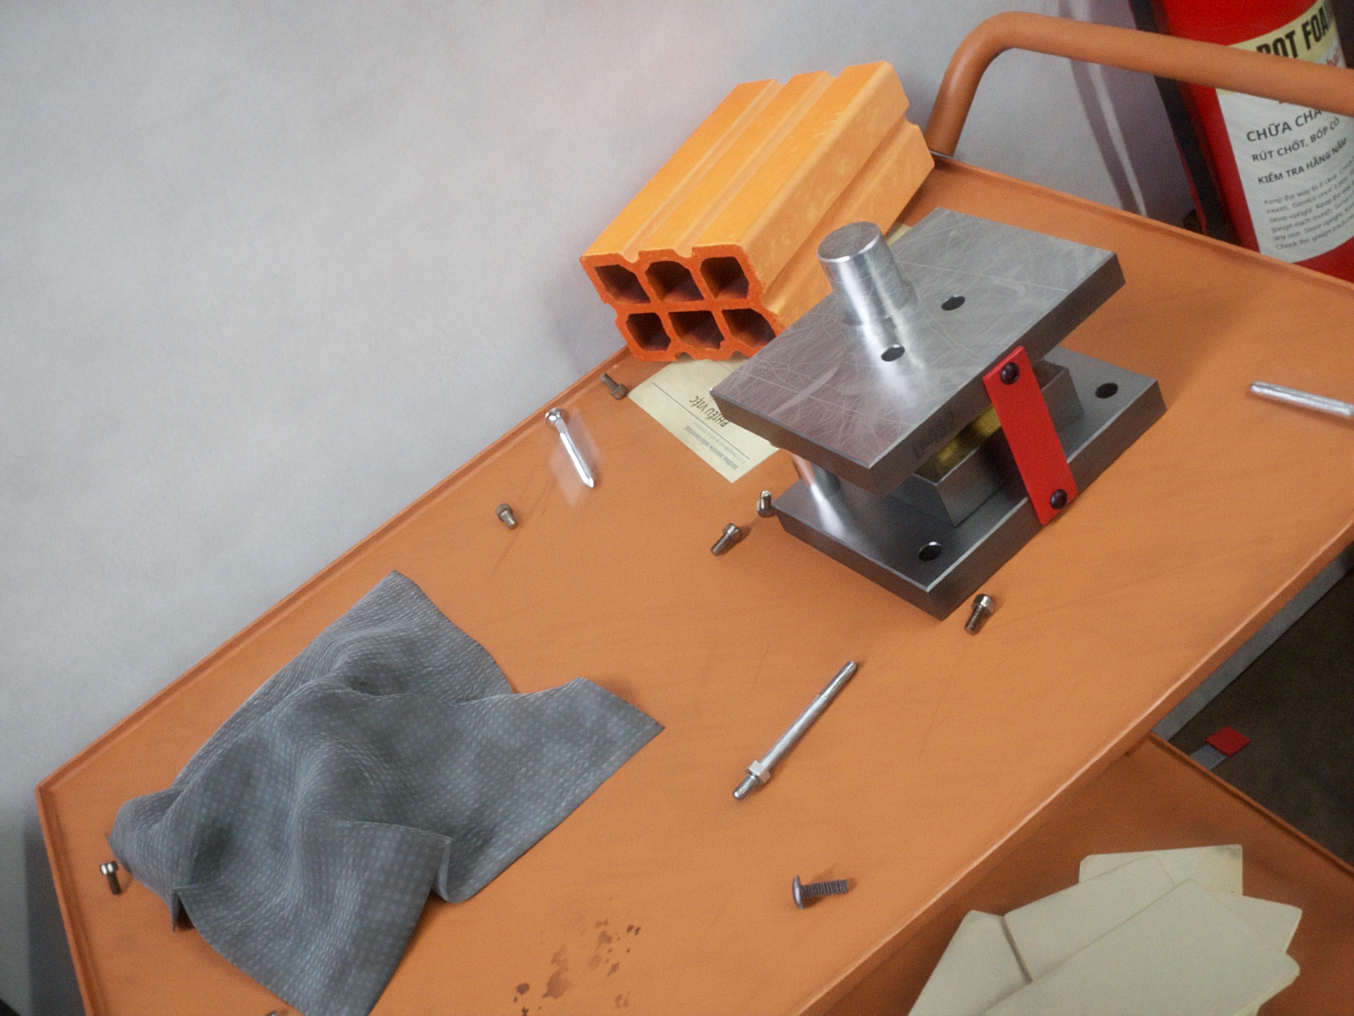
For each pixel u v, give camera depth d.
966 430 0.706
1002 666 0.653
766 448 0.854
